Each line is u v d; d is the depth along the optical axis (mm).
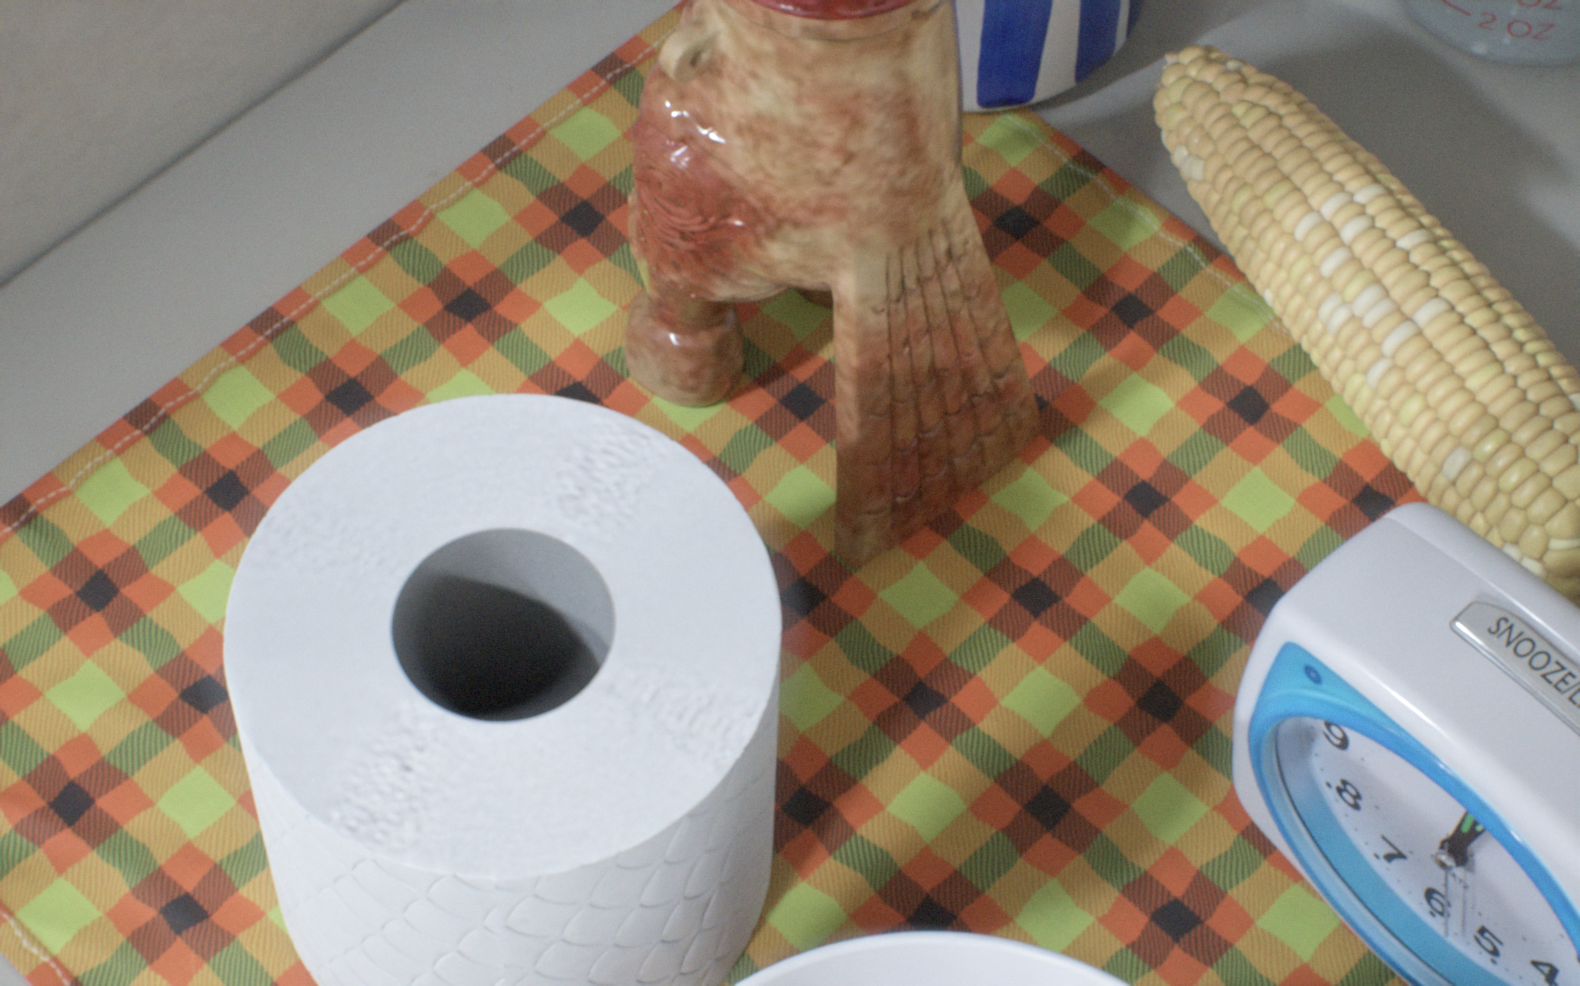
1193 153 832
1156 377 826
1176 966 738
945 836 754
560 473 691
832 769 763
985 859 752
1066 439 815
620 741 657
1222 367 828
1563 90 881
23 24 781
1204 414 820
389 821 646
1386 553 689
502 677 733
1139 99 876
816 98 697
